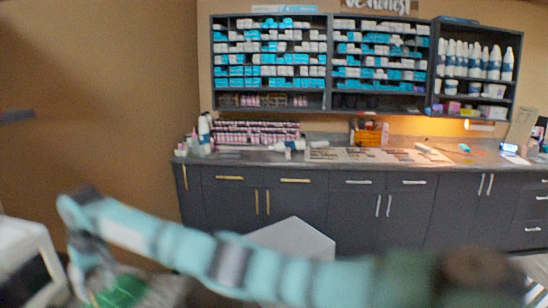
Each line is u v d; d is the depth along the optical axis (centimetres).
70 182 88.7
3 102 60.6
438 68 177.9
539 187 166.8
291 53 208.0
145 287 64.8
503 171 165.0
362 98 214.9
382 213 179.2
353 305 24.4
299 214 182.8
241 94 216.4
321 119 223.1
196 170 177.9
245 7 200.1
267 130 210.2
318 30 201.5
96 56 100.0
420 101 198.1
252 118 226.3
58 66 80.5
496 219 176.4
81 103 93.8
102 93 106.1
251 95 213.6
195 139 201.6
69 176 88.3
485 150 199.8
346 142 219.0
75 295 58.0
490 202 172.5
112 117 114.1
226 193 181.5
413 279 22.6
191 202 185.7
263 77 214.8
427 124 218.4
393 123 220.2
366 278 25.4
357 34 182.3
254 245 37.3
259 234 159.8
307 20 198.5
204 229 191.9
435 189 171.8
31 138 71.2
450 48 173.0
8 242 42.0
